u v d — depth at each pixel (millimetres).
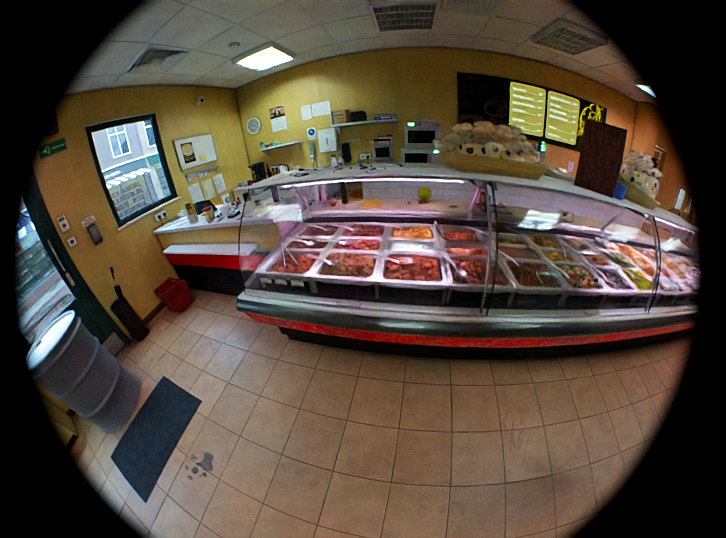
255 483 739
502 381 1124
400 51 2016
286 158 3315
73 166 780
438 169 963
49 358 396
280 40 1498
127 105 1123
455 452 835
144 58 857
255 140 3192
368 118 2709
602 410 683
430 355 1372
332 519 606
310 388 1271
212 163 2647
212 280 2121
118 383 901
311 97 2639
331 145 2949
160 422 931
